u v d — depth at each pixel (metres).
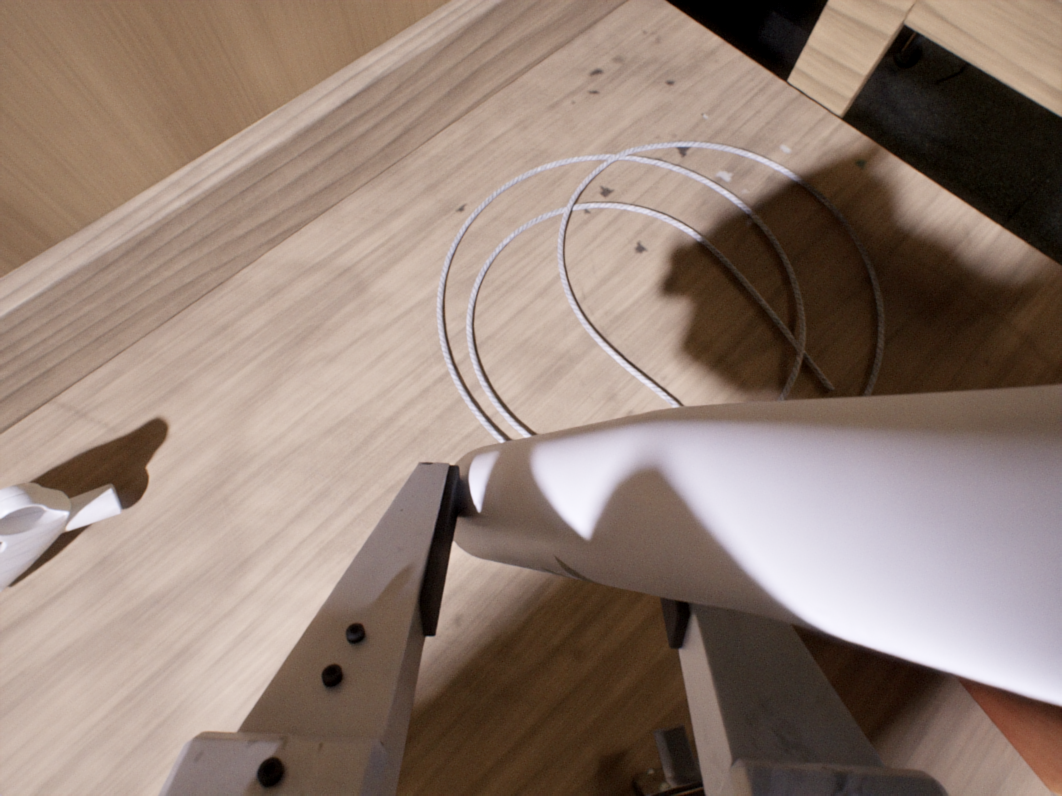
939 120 1.501
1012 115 1.508
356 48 0.302
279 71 0.280
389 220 0.340
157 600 0.264
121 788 0.238
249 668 0.254
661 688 0.253
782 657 0.082
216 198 0.282
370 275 0.327
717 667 0.081
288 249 0.332
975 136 1.482
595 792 0.239
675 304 0.322
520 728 0.247
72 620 0.261
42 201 0.246
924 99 1.526
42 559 0.270
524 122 0.368
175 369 0.305
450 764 0.242
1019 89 0.317
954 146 1.470
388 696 0.077
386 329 0.315
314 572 0.269
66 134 0.235
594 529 0.076
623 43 0.394
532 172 0.351
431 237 0.336
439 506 0.108
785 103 0.376
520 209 0.344
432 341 0.312
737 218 0.343
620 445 0.076
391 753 0.077
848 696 0.253
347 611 0.088
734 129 0.368
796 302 0.323
